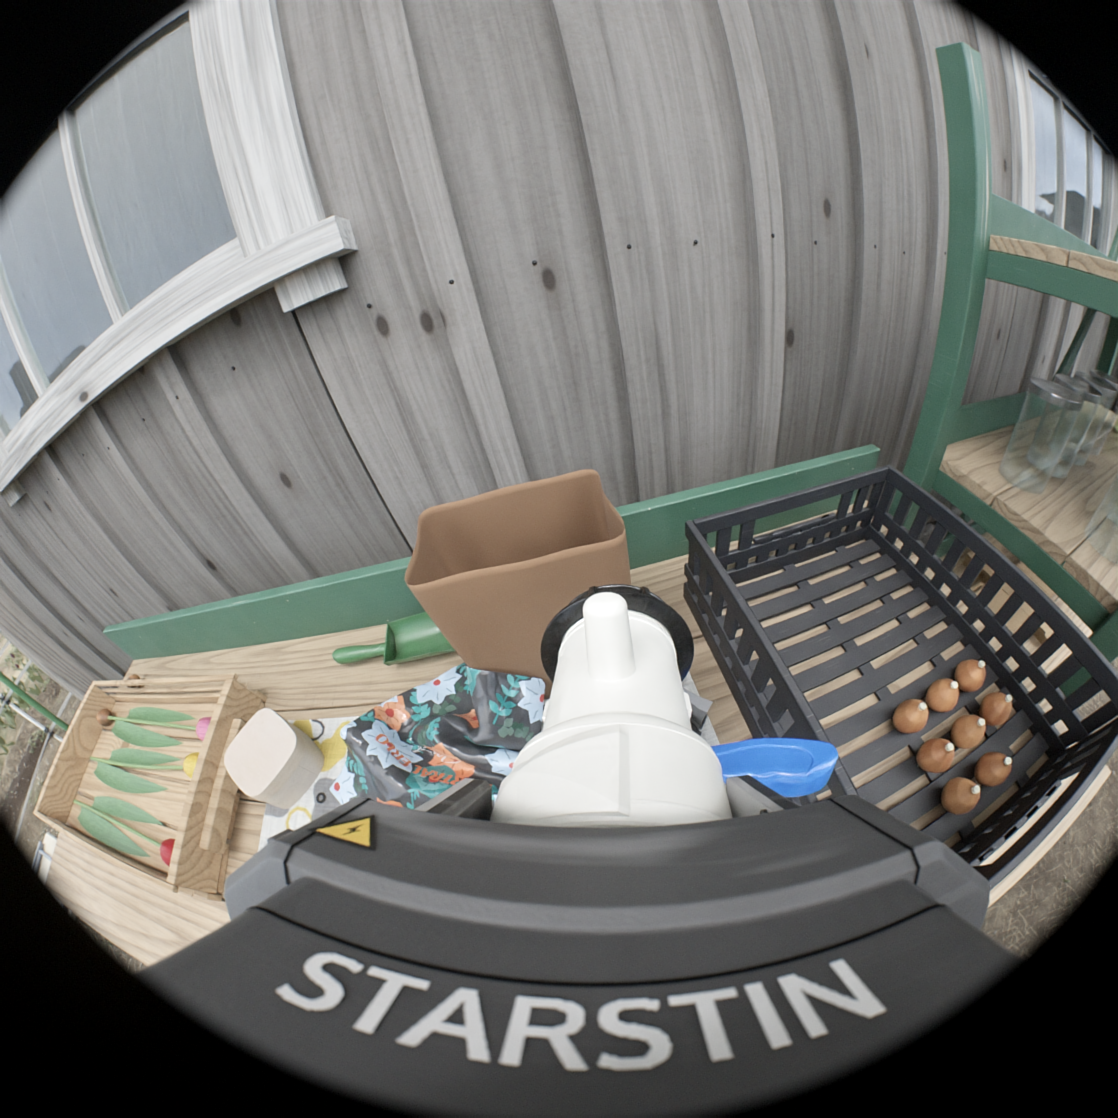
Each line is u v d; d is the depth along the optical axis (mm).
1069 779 129
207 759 273
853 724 274
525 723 317
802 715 208
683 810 74
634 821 70
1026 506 329
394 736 344
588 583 275
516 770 97
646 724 101
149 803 248
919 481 477
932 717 247
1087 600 218
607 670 131
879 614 359
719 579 324
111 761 271
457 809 77
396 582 465
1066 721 149
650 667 142
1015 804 135
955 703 231
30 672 1270
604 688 128
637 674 135
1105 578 200
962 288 294
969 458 438
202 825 218
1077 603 233
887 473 395
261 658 477
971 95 127
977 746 211
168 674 456
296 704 405
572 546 378
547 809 77
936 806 189
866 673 315
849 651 336
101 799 218
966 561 663
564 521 359
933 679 276
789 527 420
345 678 436
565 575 266
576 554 256
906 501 373
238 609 450
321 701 408
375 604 484
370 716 346
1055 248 163
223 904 174
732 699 343
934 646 303
